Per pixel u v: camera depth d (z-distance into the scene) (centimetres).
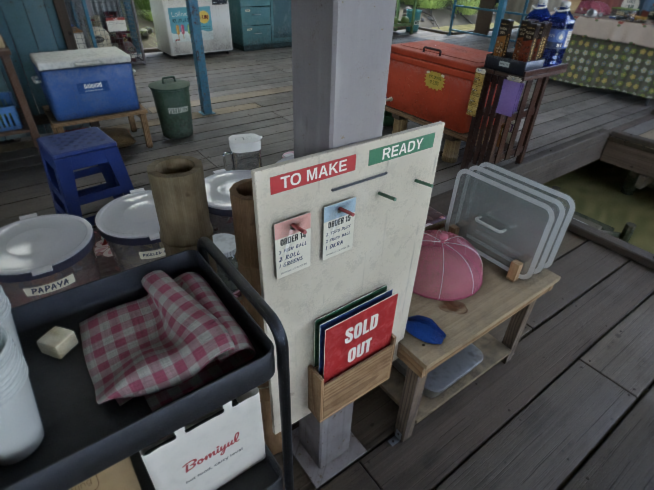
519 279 140.8
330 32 60.7
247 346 59.6
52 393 55.7
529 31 244.6
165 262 73.9
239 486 79.4
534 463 134.7
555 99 484.2
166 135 352.8
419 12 843.1
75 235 115.0
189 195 83.0
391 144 76.3
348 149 70.7
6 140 340.0
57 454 49.1
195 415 53.5
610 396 156.3
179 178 80.2
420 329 118.0
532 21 250.1
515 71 254.9
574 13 515.4
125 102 310.8
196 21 361.6
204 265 73.8
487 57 266.4
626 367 167.7
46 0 306.4
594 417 148.9
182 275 71.8
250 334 64.5
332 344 89.5
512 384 159.6
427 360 111.6
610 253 232.5
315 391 96.8
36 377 57.7
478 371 152.7
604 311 194.3
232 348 58.6
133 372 54.1
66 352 60.8
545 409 151.0
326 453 127.8
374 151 74.6
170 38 581.2
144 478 80.1
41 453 49.2
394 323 110.3
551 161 343.2
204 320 60.1
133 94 311.3
